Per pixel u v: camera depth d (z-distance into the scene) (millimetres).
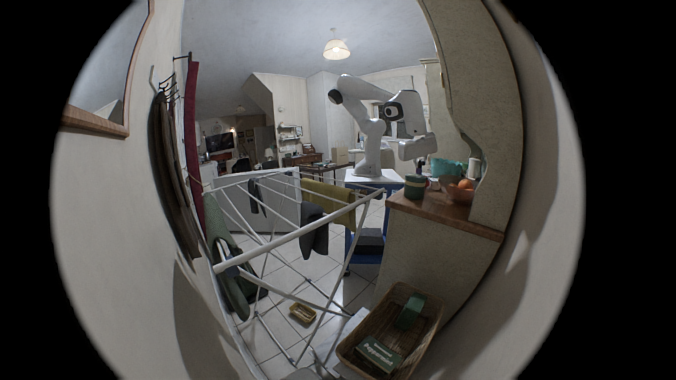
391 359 259
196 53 1087
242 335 754
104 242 92
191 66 833
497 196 262
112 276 84
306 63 2284
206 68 1586
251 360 583
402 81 2287
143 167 364
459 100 279
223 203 1949
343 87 672
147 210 353
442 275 445
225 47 1241
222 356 346
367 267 1358
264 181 1828
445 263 432
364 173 1066
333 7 813
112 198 148
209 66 1565
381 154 3310
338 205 559
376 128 887
